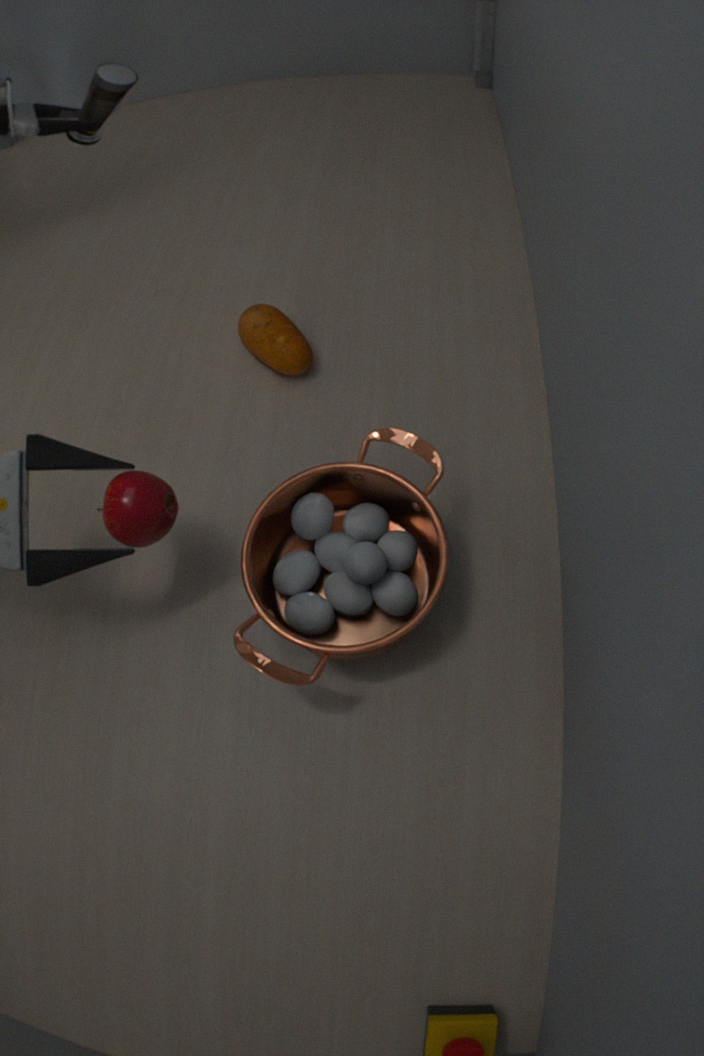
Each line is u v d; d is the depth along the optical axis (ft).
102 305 2.898
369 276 2.847
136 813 1.956
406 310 2.747
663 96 0.968
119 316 2.852
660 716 1.185
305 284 2.845
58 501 2.453
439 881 1.841
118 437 2.558
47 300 2.964
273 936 1.777
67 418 2.621
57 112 2.438
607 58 1.245
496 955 1.718
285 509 2.179
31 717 2.096
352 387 2.588
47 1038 1.495
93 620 2.243
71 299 2.944
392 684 2.114
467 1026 1.473
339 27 3.410
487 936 1.750
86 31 3.146
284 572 2.139
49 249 3.163
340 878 1.859
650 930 0.998
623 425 1.530
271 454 2.480
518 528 2.313
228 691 2.125
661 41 0.884
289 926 1.792
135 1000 1.653
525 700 2.069
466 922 1.776
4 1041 1.326
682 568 1.139
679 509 1.164
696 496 1.079
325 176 3.220
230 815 1.954
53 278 3.038
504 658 2.130
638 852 1.172
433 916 1.791
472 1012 1.563
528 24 2.144
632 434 1.459
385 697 2.098
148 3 3.009
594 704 1.686
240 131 3.533
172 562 2.321
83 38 3.208
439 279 2.822
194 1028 1.614
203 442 2.520
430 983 1.688
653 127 1.068
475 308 2.739
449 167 3.217
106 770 2.018
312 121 3.526
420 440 2.070
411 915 1.796
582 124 1.622
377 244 2.940
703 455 1.045
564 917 1.636
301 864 1.882
